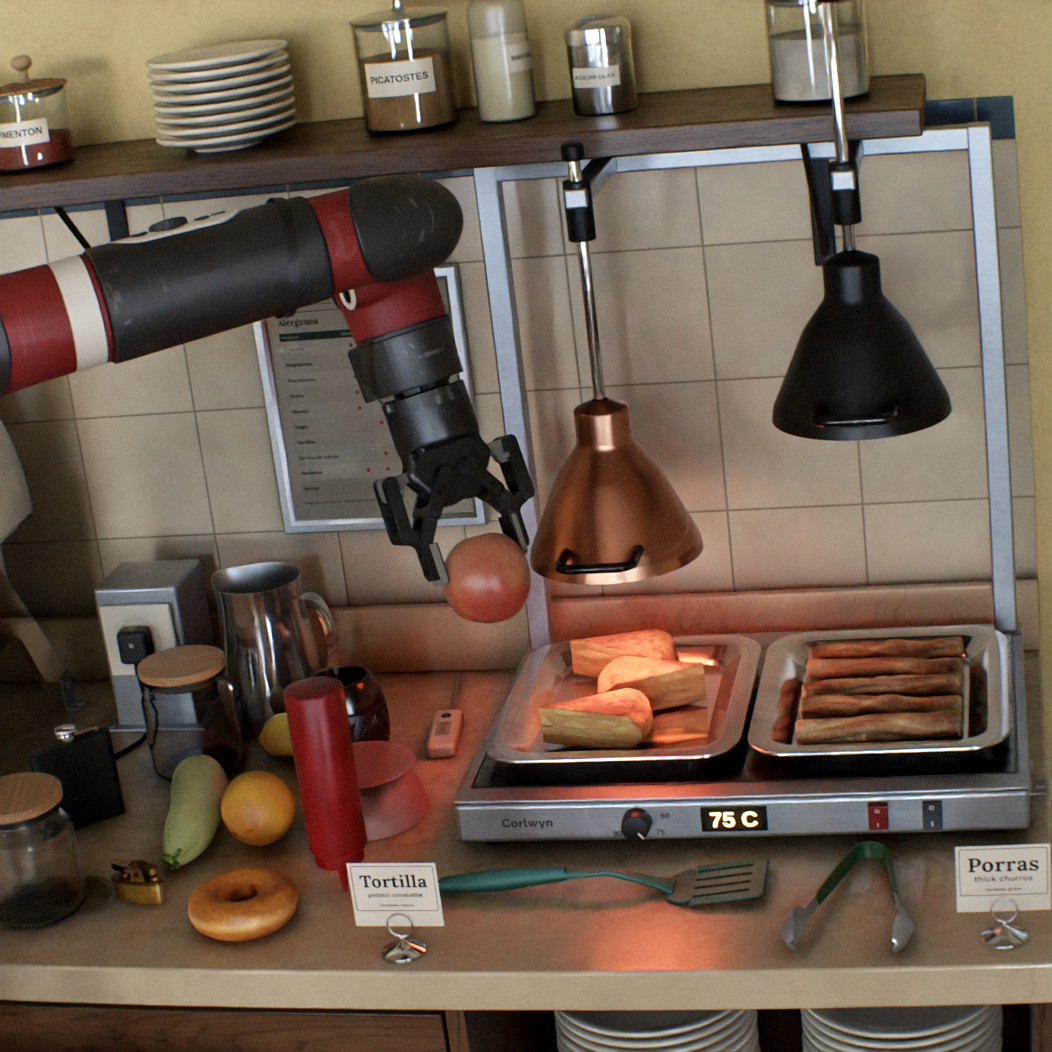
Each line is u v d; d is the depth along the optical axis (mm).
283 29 2380
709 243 2366
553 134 2121
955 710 2083
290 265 1728
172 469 2579
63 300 1677
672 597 2482
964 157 2281
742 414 2423
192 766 2243
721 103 2192
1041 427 2367
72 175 2252
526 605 2425
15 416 2595
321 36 2375
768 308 2377
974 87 2259
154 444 2572
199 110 2228
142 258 1696
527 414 2363
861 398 2018
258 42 2329
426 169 2156
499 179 2270
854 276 2028
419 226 1777
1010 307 2325
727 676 2284
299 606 2425
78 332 1679
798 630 2463
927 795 2007
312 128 2354
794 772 2073
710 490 2460
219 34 2396
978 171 2170
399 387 1905
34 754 2224
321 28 2372
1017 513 2400
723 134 2088
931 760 2060
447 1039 1978
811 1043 2131
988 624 2356
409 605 2555
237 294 1719
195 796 2188
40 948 2028
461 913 2009
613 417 2124
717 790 2058
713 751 2092
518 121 2224
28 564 2659
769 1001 1858
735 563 2484
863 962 1840
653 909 1974
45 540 2644
